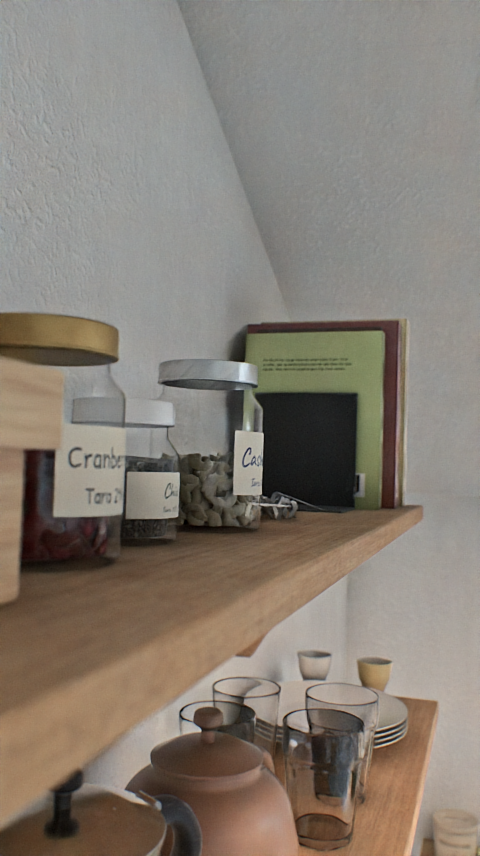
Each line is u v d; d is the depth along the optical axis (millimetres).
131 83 664
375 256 1037
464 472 1574
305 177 931
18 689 151
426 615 1685
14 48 502
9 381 224
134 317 677
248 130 882
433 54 761
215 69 816
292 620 1252
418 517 937
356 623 1731
